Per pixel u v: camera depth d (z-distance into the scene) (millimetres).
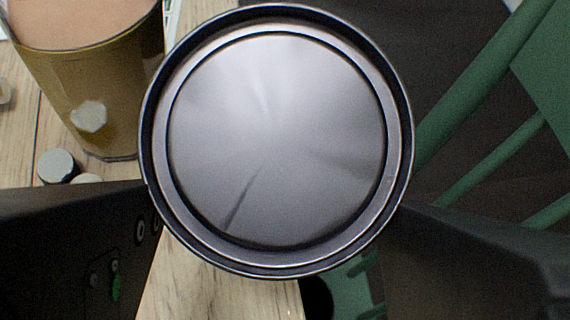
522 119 1377
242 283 253
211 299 246
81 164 276
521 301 52
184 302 243
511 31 286
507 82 1456
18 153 273
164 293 244
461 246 73
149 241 120
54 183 250
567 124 263
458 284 73
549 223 281
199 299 245
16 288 53
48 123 287
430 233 90
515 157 1292
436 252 85
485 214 1175
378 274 1050
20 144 276
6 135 278
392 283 114
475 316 64
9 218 52
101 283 85
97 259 83
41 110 292
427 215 93
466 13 1613
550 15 253
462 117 360
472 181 355
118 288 95
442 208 108
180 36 342
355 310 547
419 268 94
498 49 300
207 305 244
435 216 90
